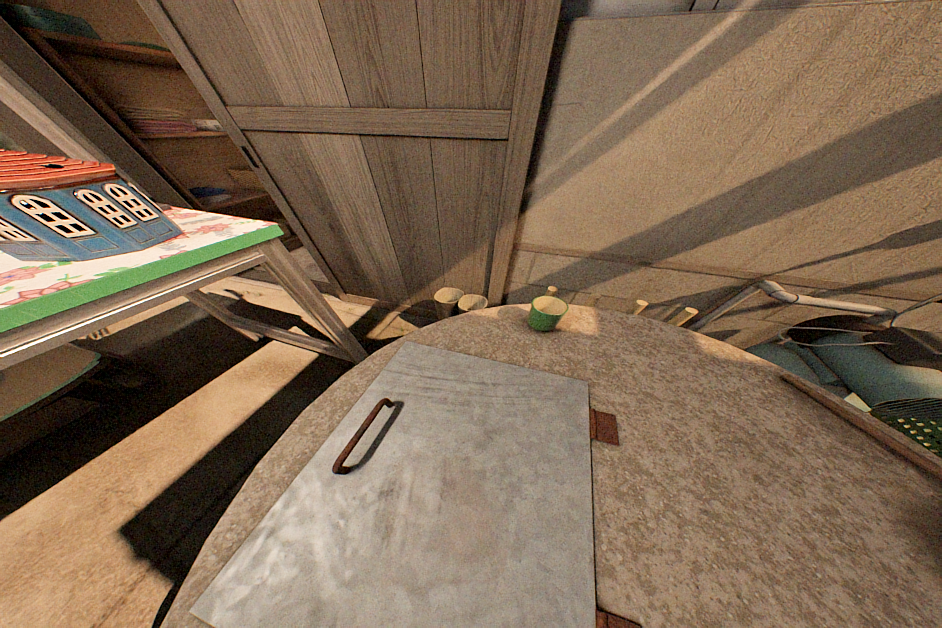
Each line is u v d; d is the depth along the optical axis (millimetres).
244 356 1069
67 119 916
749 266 669
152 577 554
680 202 590
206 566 222
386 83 531
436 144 603
